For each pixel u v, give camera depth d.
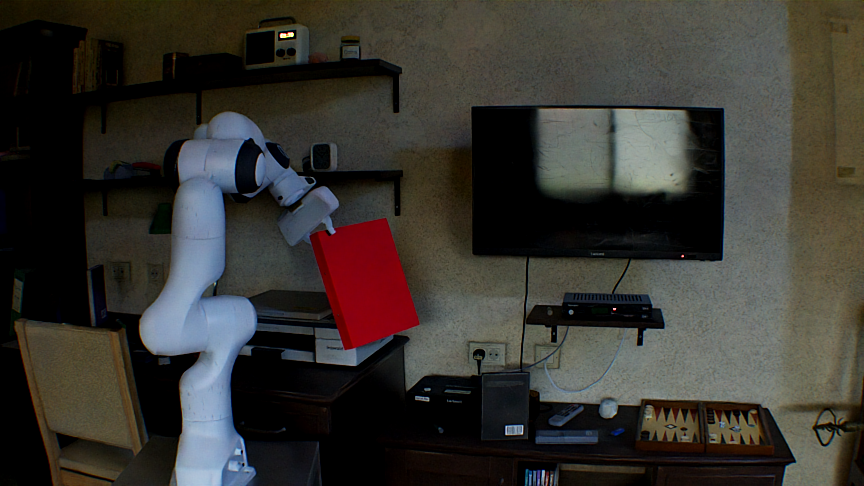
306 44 2.215
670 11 1.987
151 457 1.465
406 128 2.266
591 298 2.007
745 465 1.682
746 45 1.934
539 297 2.216
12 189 2.689
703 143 1.816
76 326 1.694
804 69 1.889
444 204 2.263
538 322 1.973
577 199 1.934
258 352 1.984
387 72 2.140
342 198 2.357
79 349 1.685
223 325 1.350
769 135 1.951
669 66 2.013
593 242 1.937
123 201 2.621
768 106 1.940
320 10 2.297
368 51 2.269
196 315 1.313
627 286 2.134
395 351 2.187
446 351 2.323
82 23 2.594
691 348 2.099
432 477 1.945
